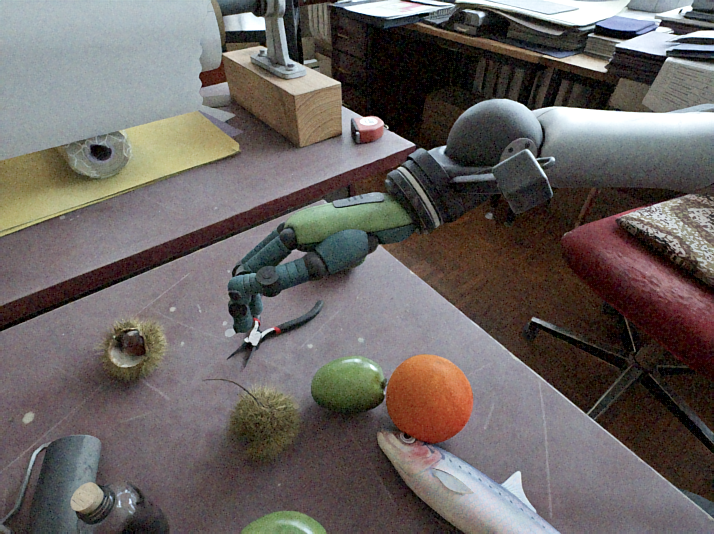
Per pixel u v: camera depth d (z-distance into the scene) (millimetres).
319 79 728
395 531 307
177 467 344
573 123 300
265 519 281
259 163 701
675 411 1045
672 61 1033
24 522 315
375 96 2316
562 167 304
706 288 777
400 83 2375
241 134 790
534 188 212
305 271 282
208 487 332
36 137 555
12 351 437
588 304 1455
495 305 1458
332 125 753
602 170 318
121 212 597
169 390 399
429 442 330
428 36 1723
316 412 379
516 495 317
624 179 334
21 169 693
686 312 737
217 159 705
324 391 356
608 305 1383
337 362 371
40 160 717
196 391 397
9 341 447
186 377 409
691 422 1011
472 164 294
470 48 1580
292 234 291
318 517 315
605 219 963
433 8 1724
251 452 330
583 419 370
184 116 847
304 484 333
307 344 437
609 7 1456
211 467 344
